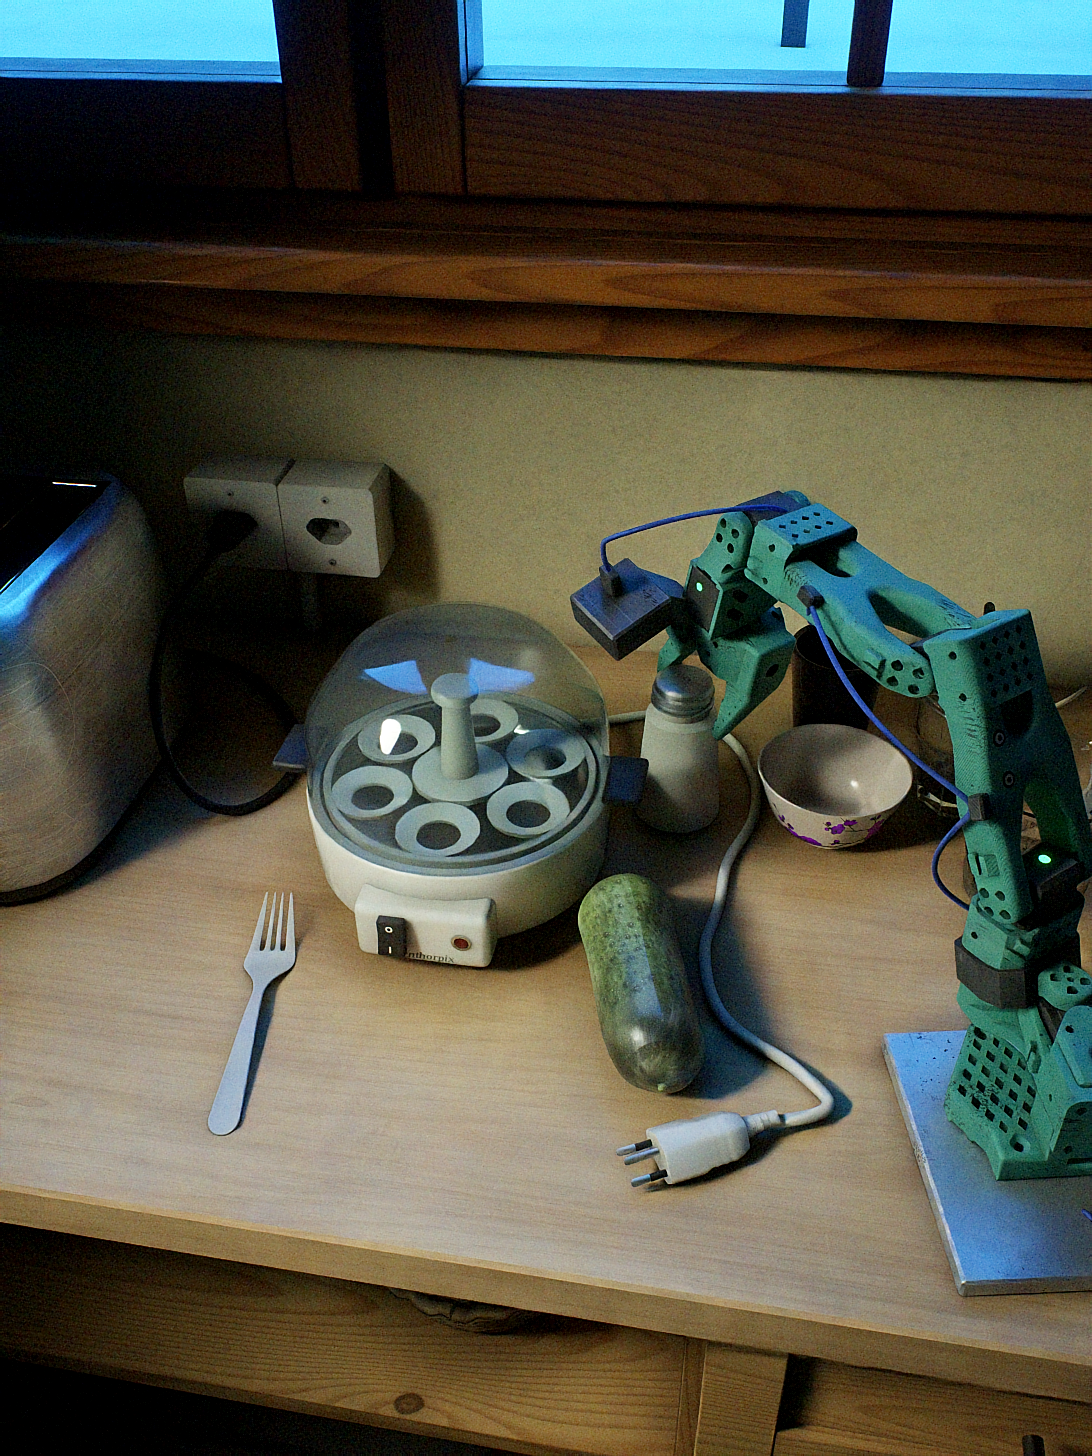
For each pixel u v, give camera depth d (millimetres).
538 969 784
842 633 663
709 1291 617
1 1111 706
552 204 865
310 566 1023
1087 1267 611
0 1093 716
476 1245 638
